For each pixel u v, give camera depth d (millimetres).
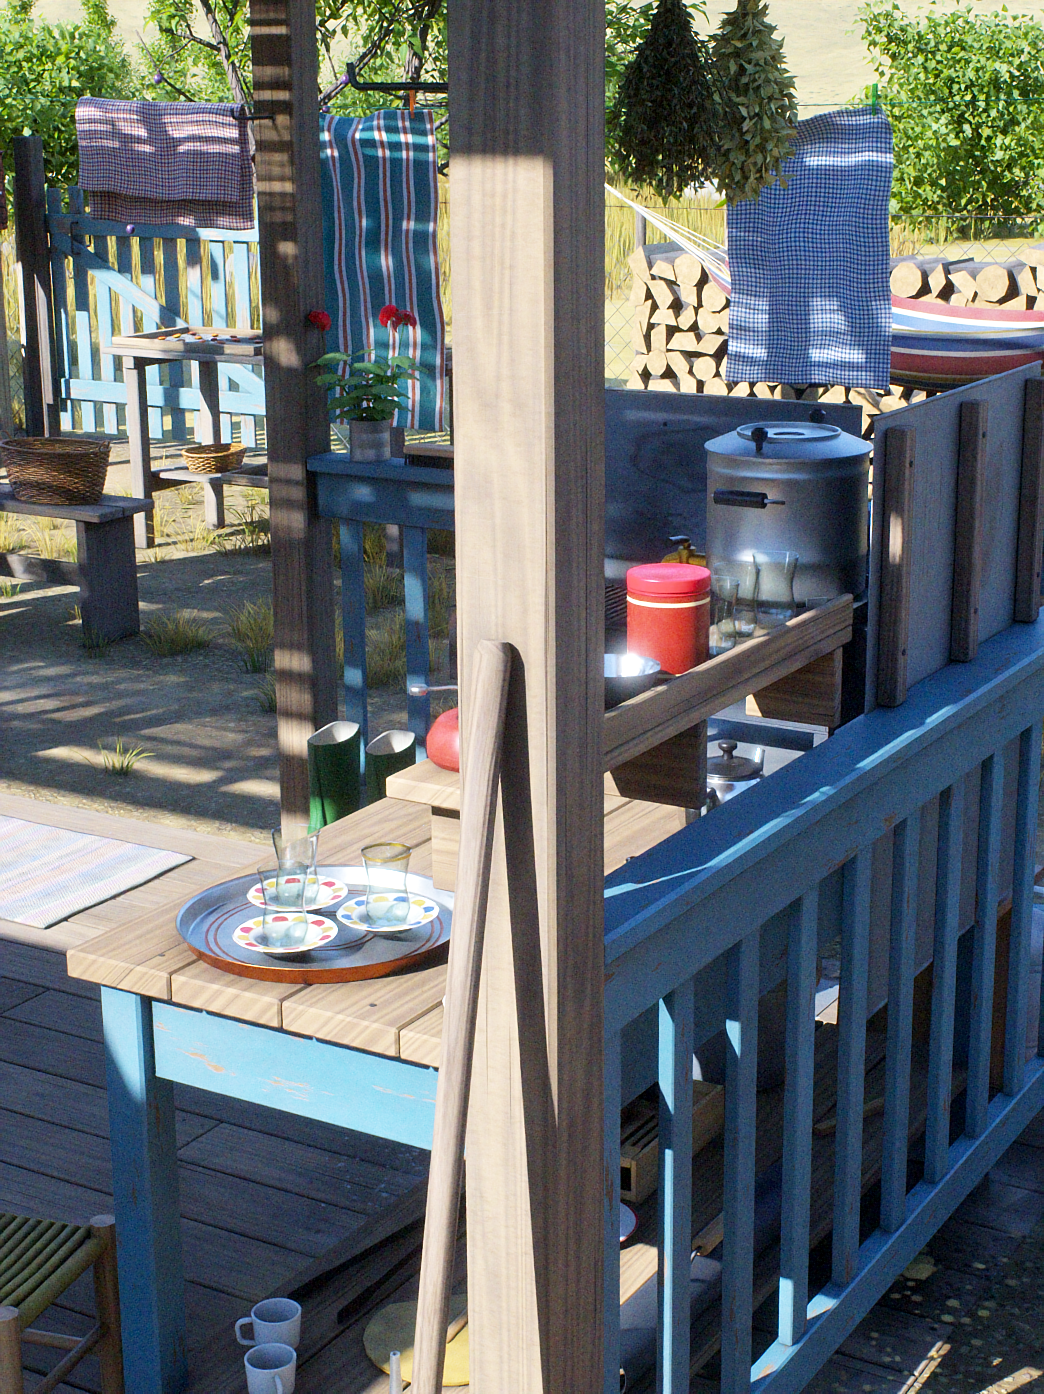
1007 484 3233
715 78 2538
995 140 24795
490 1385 2193
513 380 1918
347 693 4930
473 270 1913
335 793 4768
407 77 8703
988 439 3140
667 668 2526
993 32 24476
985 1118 3347
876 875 2985
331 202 6329
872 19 25367
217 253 10160
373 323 6351
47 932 4712
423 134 6123
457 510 1977
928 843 3143
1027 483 3273
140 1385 2658
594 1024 2124
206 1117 3883
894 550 2839
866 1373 3103
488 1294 2167
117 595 7102
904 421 2861
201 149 6479
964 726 3020
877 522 2827
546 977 2046
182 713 6317
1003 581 3274
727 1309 2621
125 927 2588
